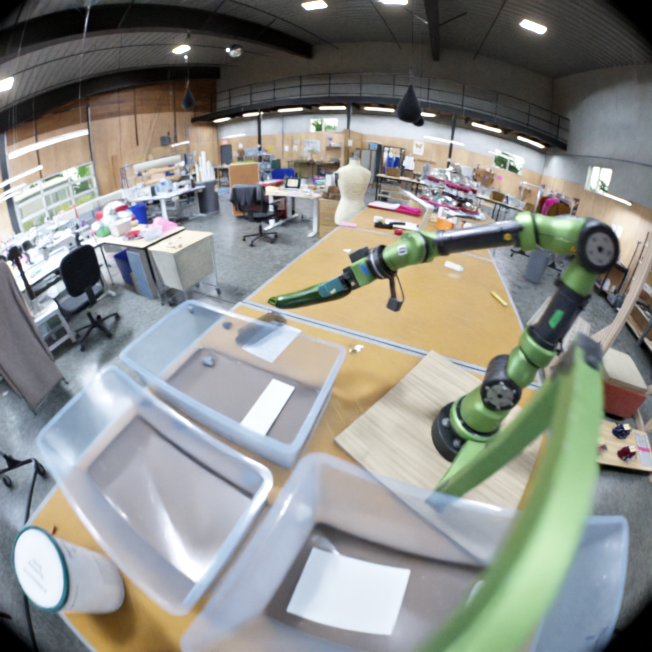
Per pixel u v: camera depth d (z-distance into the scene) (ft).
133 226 9.003
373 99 24.236
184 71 26.286
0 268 2.549
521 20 6.096
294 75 30.000
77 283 5.379
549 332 1.007
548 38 6.388
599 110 8.407
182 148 35.379
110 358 6.261
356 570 1.093
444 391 2.207
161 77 23.563
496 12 6.773
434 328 3.071
